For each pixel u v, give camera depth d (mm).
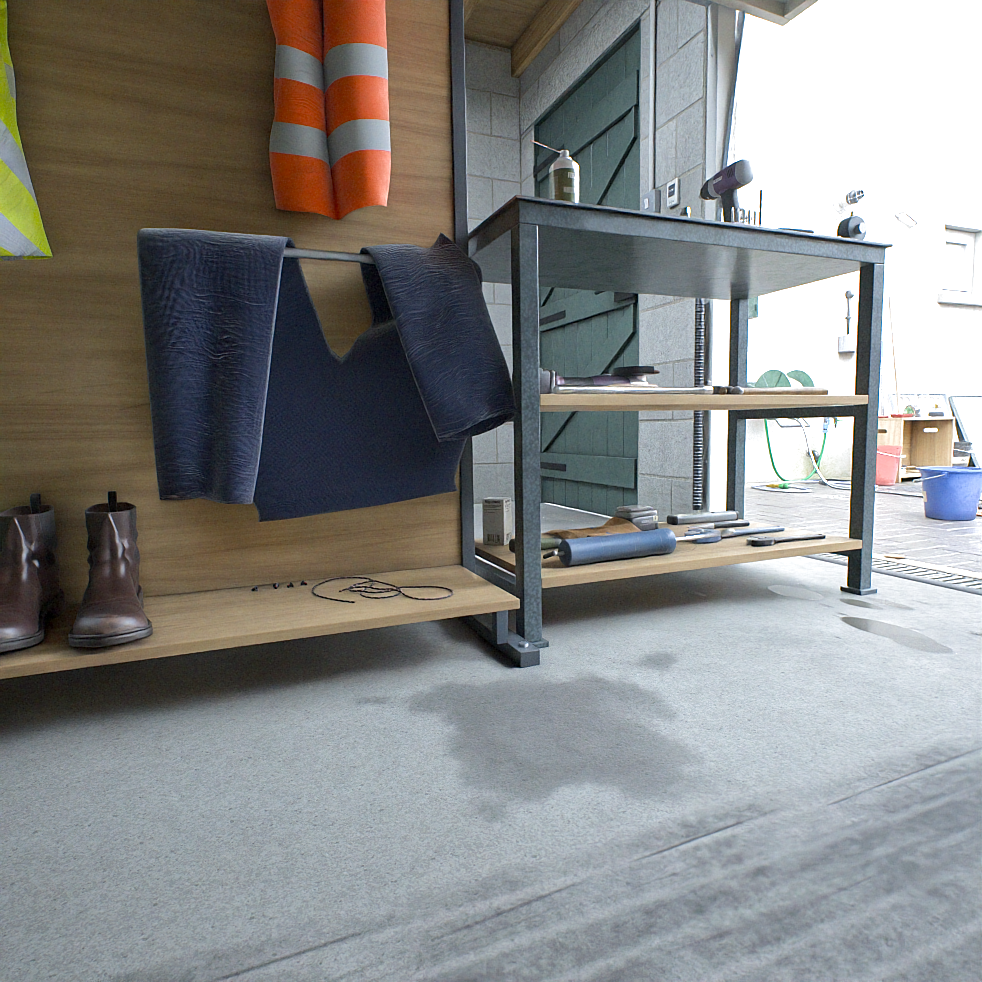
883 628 1353
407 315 1186
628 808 738
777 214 4512
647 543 1426
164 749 895
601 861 649
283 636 1003
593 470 3077
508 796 766
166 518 1215
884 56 4769
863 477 1598
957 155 5163
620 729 929
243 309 1090
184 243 1062
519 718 970
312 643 1327
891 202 4925
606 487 3020
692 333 2371
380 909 590
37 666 881
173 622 1050
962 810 723
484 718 972
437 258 1228
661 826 704
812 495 3808
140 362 1176
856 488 1618
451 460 1282
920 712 966
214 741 915
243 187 1215
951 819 707
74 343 1134
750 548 1527
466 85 3438
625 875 629
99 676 1167
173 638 969
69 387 1137
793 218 4571
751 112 4354
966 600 1554
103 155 1126
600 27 2797
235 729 951
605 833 694
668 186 2421
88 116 1113
